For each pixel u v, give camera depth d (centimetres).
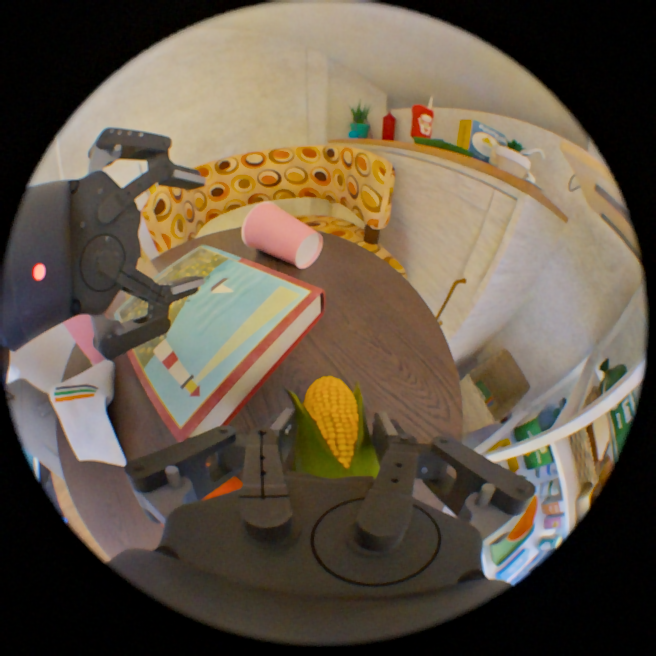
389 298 26.7
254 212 28.5
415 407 17.1
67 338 37.1
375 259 33.0
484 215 30.4
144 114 39.1
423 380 18.9
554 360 38.1
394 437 8.3
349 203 62.3
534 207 19.8
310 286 22.1
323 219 75.1
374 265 31.8
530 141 21.1
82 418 9.2
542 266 36.9
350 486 5.1
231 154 86.5
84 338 15.3
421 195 47.5
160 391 13.7
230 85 49.8
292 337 21.1
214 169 56.1
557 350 36.9
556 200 24.4
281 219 27.8
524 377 50.9
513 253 28.5
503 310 48.4
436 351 21.1
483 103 29.4
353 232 67.7
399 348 21.5
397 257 70.2
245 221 28.7
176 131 60.5
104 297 6.8
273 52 36.6
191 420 12.4
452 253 43.9
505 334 61.9
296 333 21.6
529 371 49.9
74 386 10.4
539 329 44.8
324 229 67.6
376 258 33.2
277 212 28.6
